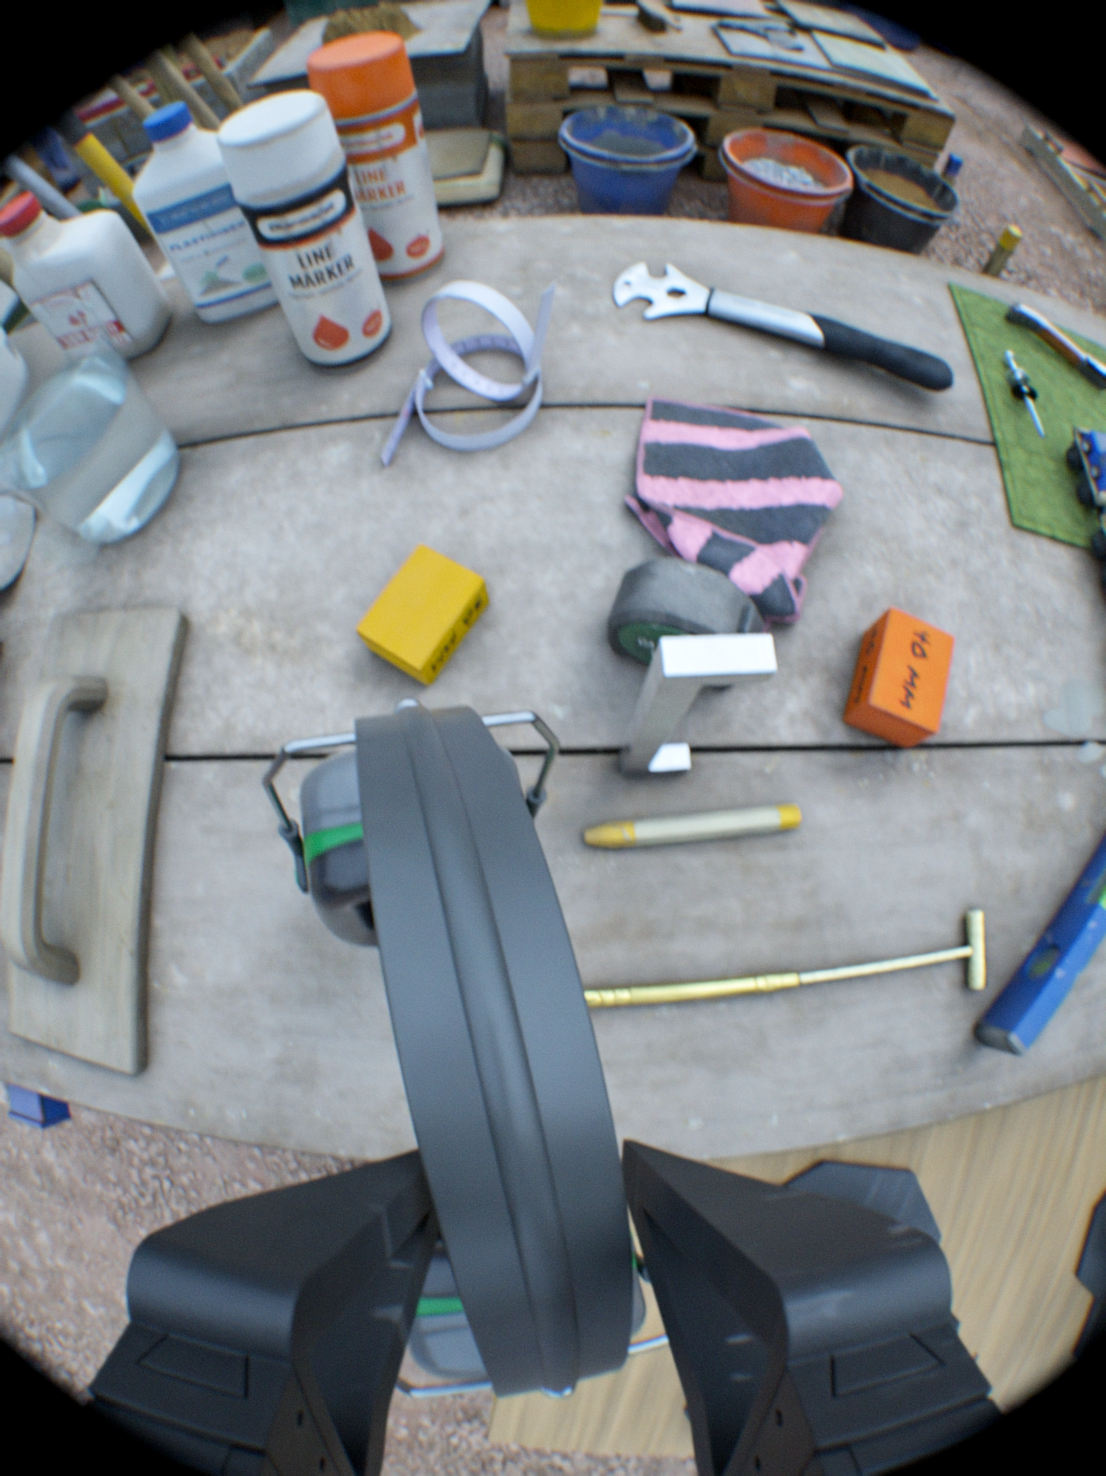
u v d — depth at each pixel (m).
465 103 1.404
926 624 0.351
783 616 0.377
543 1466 0.890
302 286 0.348
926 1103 0.336
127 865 0.355
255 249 0.395
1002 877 0.361
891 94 1.064
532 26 1.073
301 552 0.409
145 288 0.406
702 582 0.325
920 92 1.054
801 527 0.374
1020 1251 0.423
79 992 0.340
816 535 0.402
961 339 0.445
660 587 0.327
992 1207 0.436
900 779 0.374
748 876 0.366
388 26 1.133
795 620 0.385
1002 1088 0.334
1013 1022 0.310
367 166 0.337
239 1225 0.064
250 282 0.424
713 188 1.499
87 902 0.351
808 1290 0.052
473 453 0.420
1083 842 0.363
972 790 0.372
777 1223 0.070
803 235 0.468
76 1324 0.935
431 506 0.413
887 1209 0.436
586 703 0.386
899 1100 0.337
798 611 0.377
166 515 0.419
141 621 0.385
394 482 0.417
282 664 0.394
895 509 0.409
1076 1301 0.399
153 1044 0.350
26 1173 1.020
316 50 1.189
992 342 0.441
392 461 0.420
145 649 0.381
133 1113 0.341
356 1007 0.355
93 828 0.359
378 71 0.264
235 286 0.422
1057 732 0.378
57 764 0.368
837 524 0.407
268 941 0.363
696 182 1.509
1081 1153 0.440
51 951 0.319
